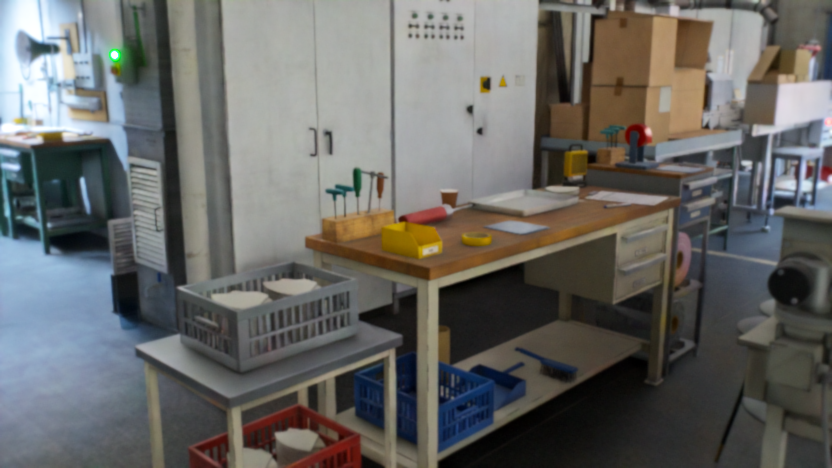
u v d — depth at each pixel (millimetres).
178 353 2046
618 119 4826
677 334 3672
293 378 1906
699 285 3624
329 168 3837
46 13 6473
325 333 2086
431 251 2273
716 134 5277
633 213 2971
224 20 3286
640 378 3485
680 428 3008
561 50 5941
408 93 4162
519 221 2768
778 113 5923
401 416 2532
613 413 3138
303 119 3673
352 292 2133
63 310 4465
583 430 2994
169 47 3767
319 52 3682
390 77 4092
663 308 3354
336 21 3728
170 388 3389
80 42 6089
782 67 6145
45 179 5963
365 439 2558
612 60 4794
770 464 1524
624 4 6409
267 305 1925
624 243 3020
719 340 3959
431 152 4368
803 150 6722
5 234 6337
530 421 3070
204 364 1970
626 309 3673
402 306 4525
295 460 2217
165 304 4088
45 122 6877
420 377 2269
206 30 3378
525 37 4844
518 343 3430
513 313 4394
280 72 3536
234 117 3395
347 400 3265
